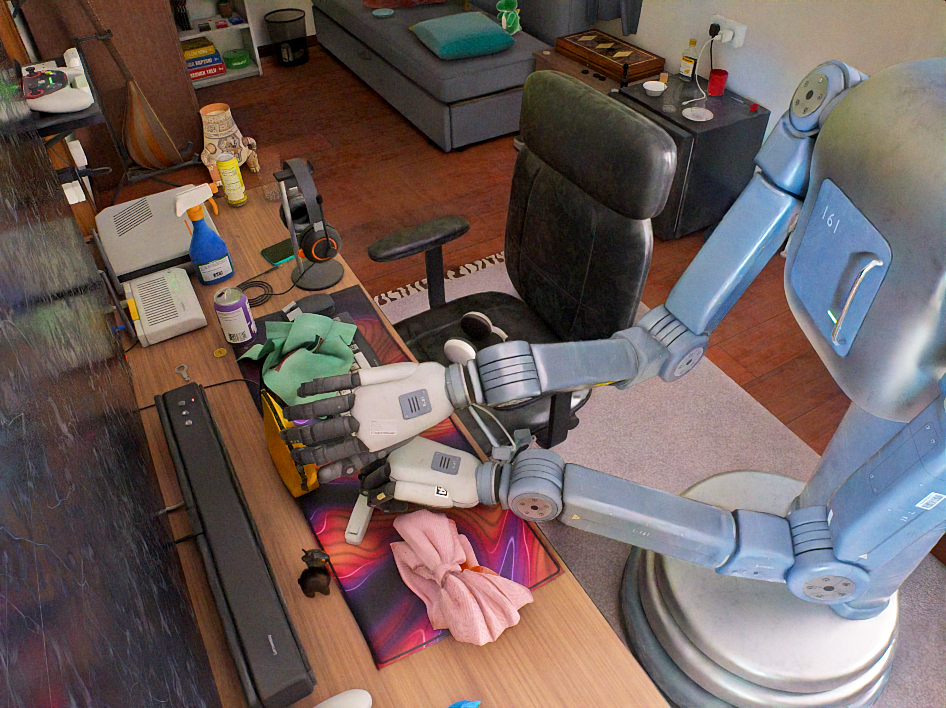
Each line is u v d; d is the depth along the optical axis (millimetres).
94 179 3180
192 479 1061
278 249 1604
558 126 1437
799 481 1620
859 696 1335
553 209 1545
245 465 1160
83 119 1234
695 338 1185
